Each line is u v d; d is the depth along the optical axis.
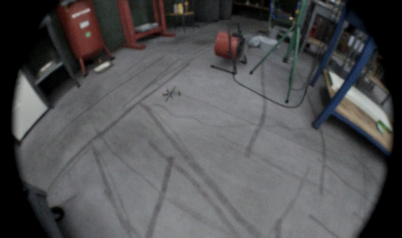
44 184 0.398
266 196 0.461
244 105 0.788
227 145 0.613
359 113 0.504
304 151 0.582
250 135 0.649
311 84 0.984
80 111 0.760
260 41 1.439
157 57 1.246
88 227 0.339
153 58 1.235
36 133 0.611
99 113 0.743
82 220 0.351
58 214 0.301
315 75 0.909
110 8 1.158
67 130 0.647
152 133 0.652
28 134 0.595
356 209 0.334
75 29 0.735
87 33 0.851
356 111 0.514
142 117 0.720
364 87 1.241
